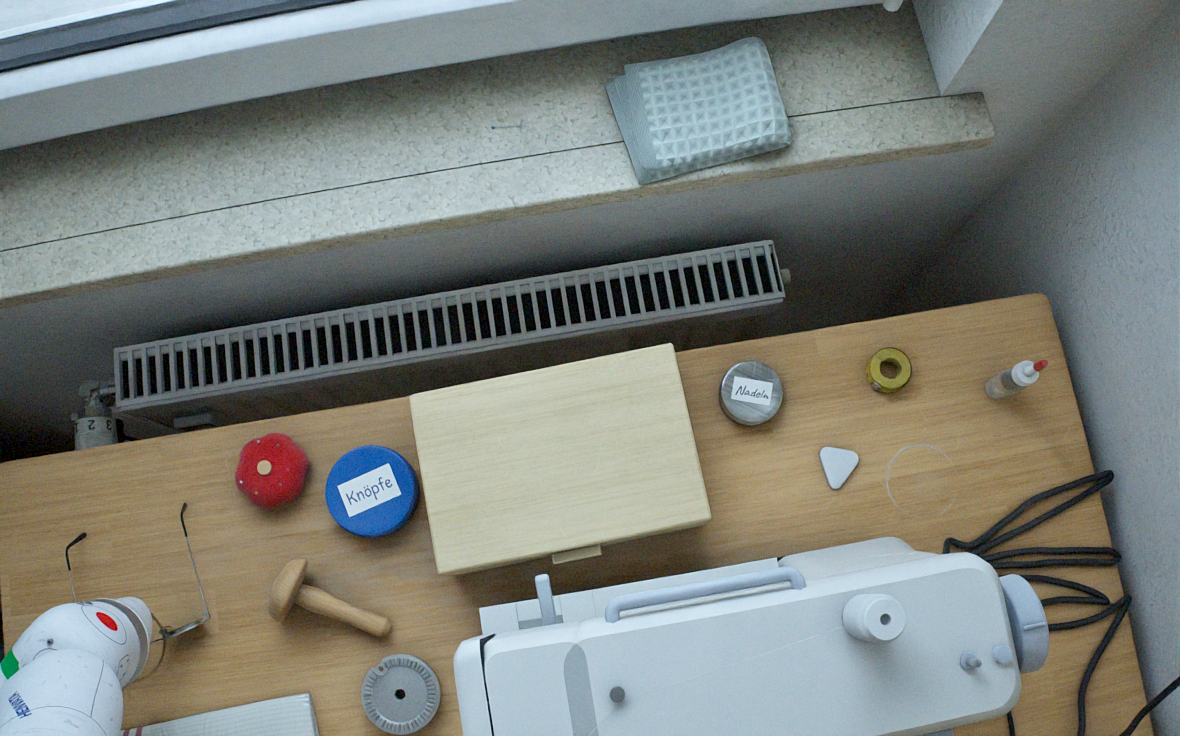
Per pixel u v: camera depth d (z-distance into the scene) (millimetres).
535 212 798
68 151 799
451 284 1069
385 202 784
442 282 1058
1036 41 730
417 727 824
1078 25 713
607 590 779
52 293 779
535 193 784
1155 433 817
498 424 819
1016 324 923
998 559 870
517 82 808
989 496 884
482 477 809
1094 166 849
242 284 959
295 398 1075
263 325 992
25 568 876
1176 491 795
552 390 825
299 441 903
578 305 998
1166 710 847
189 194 788
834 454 889
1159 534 831
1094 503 881
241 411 1081
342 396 1082
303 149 796
